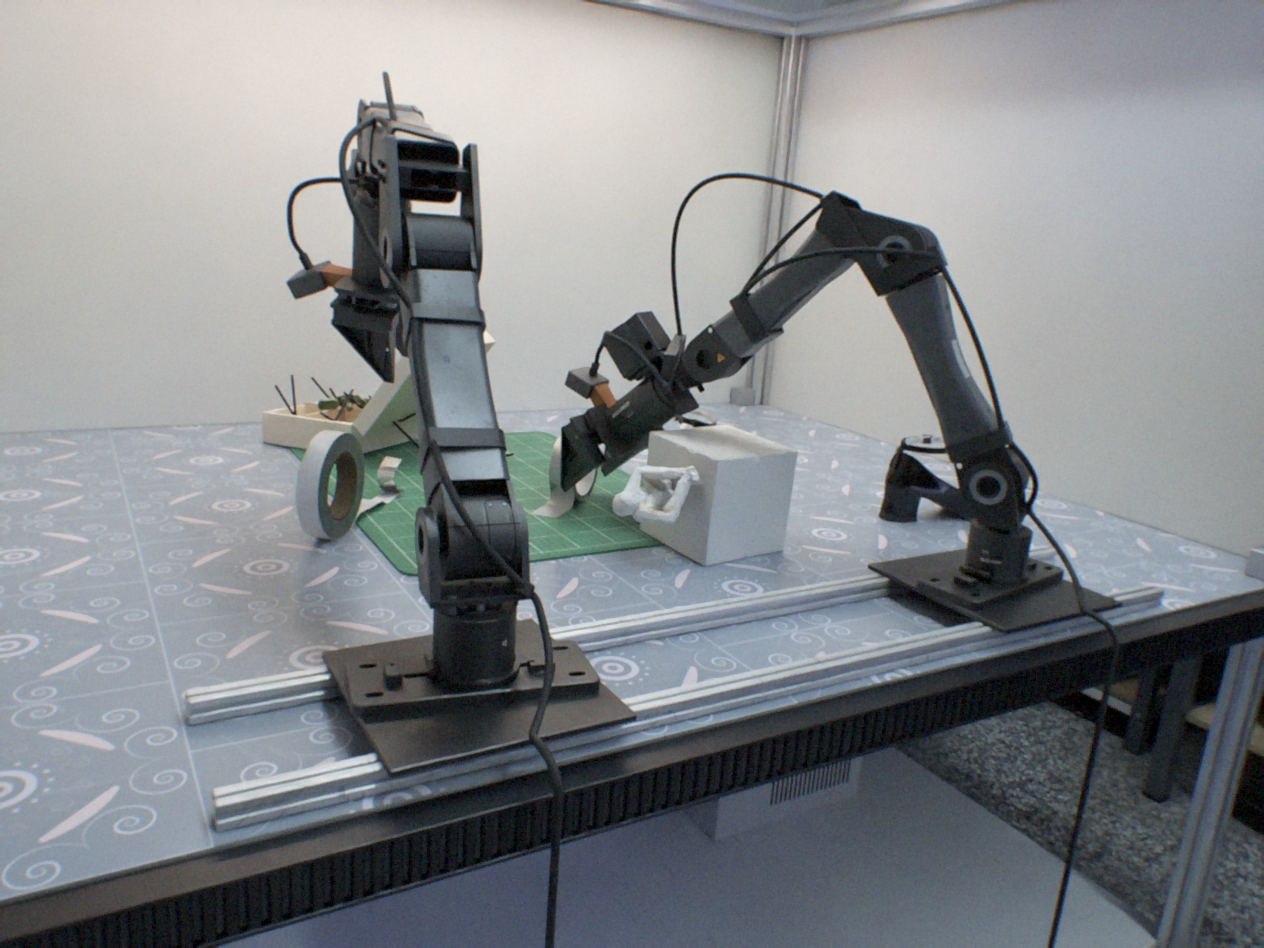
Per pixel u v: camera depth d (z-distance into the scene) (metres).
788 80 1.976
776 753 0.772
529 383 1.898
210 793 0.634
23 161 1.396
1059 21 1.488
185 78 1.472
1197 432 1.349
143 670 0.788
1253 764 2.374
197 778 0.649
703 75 1.918
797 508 1.380
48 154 1.409
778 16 1.924
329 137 1.597
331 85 1.578
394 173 0.794
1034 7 1.523
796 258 0.999
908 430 1.811
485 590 0.732
